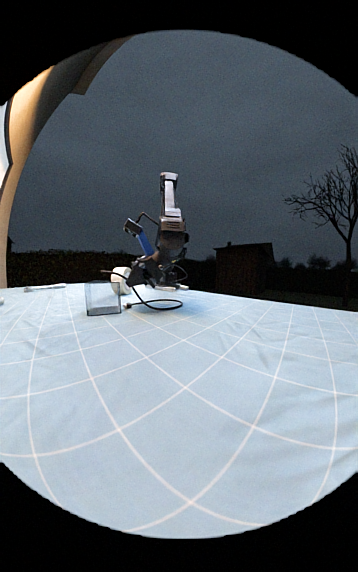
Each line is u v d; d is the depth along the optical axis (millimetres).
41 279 2607
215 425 72
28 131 485
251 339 199
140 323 261
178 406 89
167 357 157
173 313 333
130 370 129
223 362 147
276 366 129
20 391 58
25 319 204
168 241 304
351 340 140
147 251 348
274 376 114
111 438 55
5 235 939
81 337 183
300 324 241
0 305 247
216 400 95
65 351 140
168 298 512
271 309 365
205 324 265
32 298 389
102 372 119
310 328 216
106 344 174
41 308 292
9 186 717
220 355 161
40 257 2565
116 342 183
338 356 116
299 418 61
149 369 133
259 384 107
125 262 4270
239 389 105
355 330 166
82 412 69
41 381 82
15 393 53
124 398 92
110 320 266
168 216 385
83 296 492
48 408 59
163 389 107
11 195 847
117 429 63
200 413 83
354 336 148
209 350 173
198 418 78
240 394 99
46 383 82
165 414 81
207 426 71
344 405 50
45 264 2639
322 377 94
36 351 122
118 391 99
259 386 105
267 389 99
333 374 91
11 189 793
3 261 957
